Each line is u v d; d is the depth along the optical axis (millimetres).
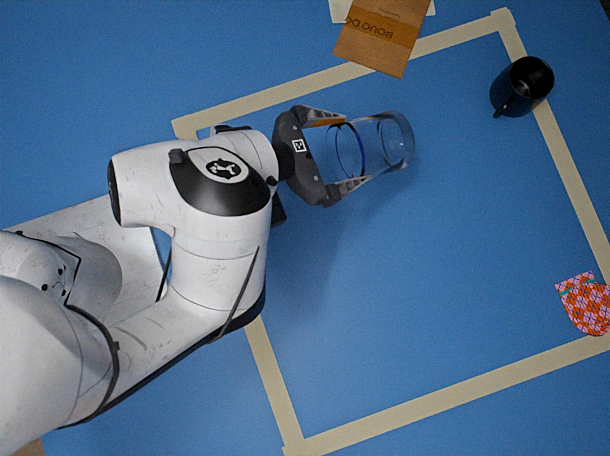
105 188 881
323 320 844
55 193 879
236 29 929
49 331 263
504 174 885
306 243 865
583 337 839
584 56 921
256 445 812
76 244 782
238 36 927
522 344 838
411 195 879
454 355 835
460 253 863
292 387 827
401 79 914
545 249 864
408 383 828
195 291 439
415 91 910
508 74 825
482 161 889
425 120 901
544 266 859
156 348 390
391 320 844
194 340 428
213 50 923
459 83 912
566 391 826
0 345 239
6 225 870
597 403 823
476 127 899
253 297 465
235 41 926
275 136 586
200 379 829
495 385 827
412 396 825
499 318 845
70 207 859
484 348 837
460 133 897
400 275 856
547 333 841
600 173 885
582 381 828
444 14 934
